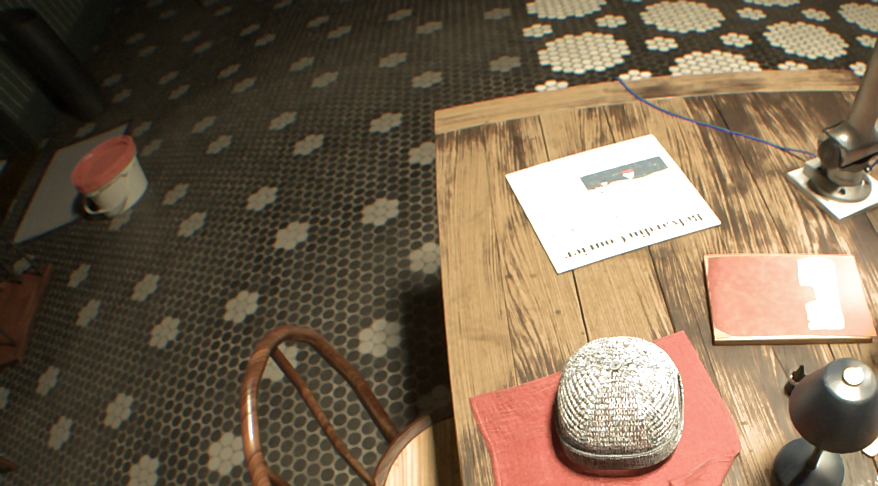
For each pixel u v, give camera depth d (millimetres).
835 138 1065
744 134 1270
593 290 1113
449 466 1325
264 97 2608
